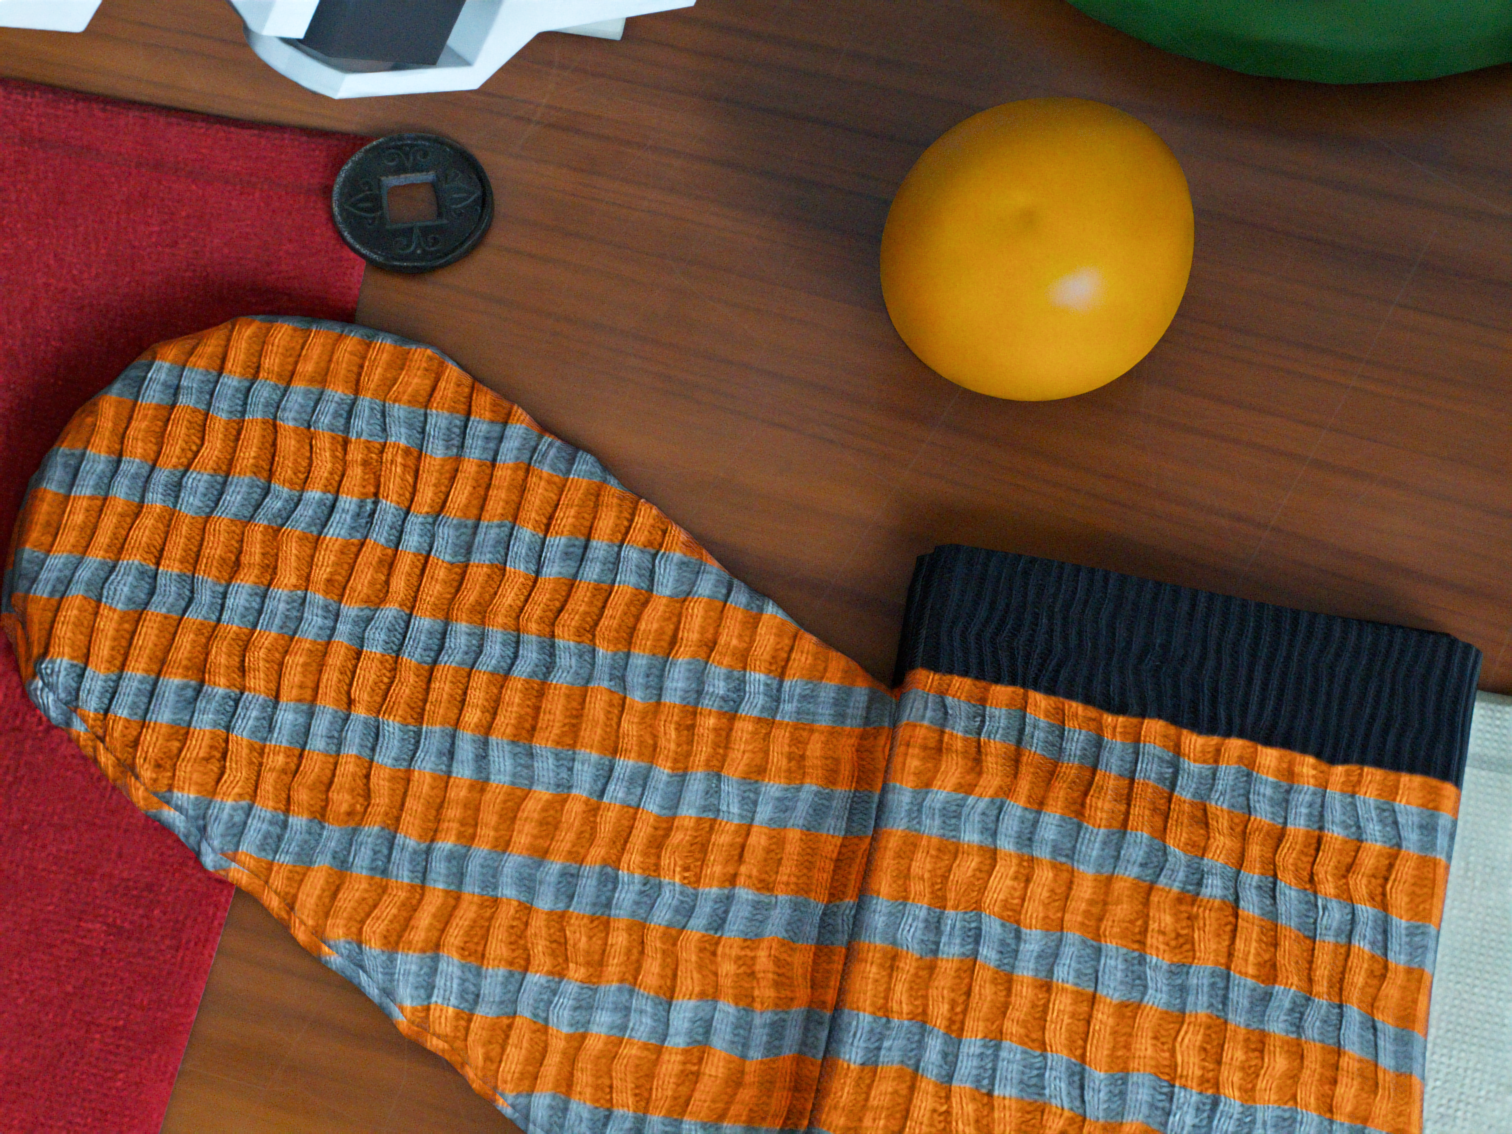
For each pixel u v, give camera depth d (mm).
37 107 544
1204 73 550
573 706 485
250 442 505
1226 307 528
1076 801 468
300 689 486
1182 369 523
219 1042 470
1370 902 470
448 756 481
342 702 485
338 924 469
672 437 517
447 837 476
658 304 528
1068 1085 449
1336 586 505
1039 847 464
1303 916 466
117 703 484
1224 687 486
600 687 487
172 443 505
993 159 483
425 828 476
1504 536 509
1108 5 546
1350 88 549
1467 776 488
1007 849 464
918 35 553
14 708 493
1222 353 524
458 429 507
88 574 494
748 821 477
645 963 467
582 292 529
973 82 549
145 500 500
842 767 479
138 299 527
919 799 468
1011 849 464
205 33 552
